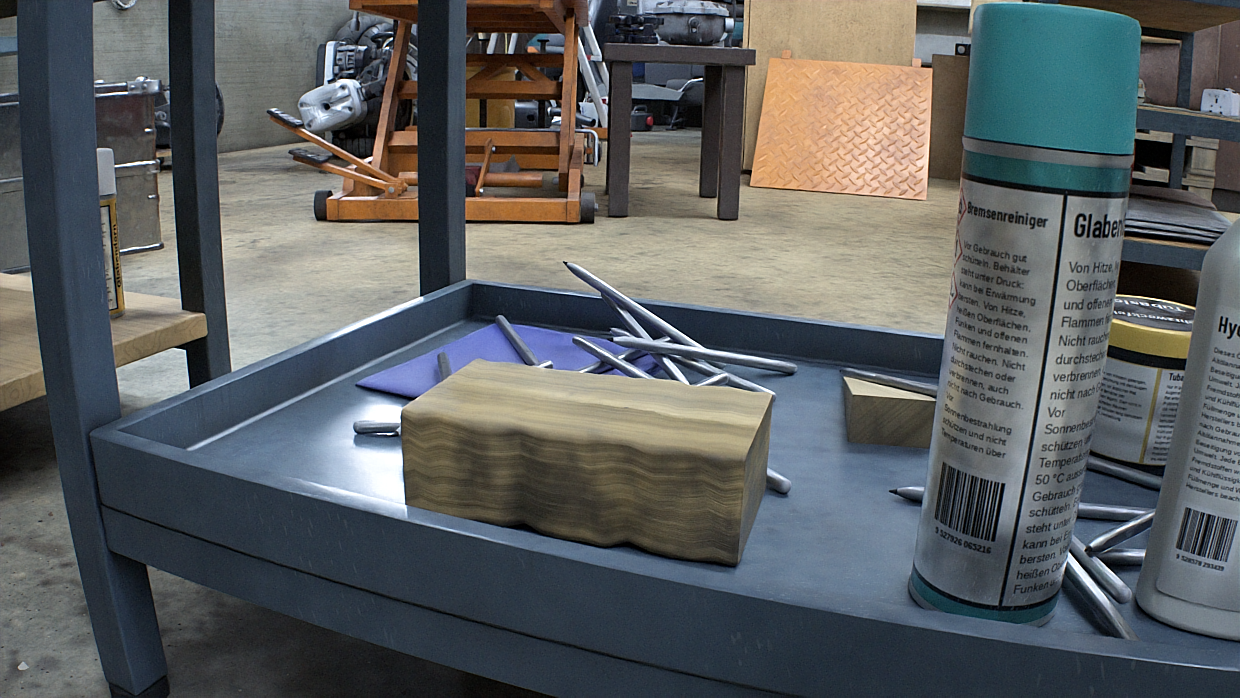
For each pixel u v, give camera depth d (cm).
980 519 35.4
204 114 88.1
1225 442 33.2
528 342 71.8
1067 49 30.0
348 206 218.1
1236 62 311.4
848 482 50.6
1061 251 31.9
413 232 208.3
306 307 143.1
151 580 65.0
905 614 32.4
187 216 89.8
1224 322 32.6
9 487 77.4
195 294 91.9
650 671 36.4
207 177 89.9
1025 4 30.5
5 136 156.4
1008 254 32.8
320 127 348.2
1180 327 49.5
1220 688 28.2
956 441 35.8
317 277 163.3
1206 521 34.1
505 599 37.7
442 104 75.5
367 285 158.1
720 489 40.4
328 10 454.9
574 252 189.9
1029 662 30.6
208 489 42.6
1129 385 50.2
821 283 169.3
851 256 195.6
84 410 45.3
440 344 73.3
